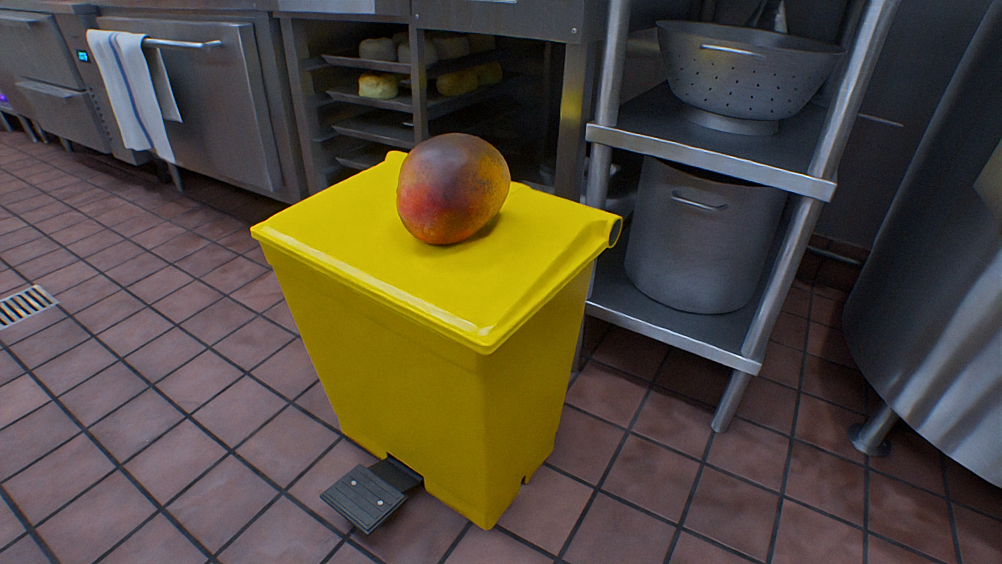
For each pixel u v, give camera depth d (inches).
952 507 32.20
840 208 50.28
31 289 50.07
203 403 38.24
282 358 42.96
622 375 42.80
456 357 20.40
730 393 35.47
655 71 53.29
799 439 37.29
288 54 43.35
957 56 38.67
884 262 33.11
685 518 31.89
